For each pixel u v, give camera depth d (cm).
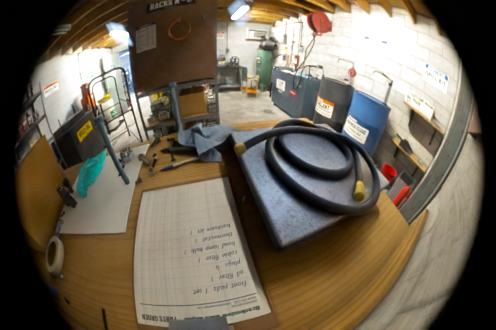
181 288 16.3
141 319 10.3
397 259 13.0
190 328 11.2
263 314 14.4
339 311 12.3
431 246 6.5
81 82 131.4
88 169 28.3
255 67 435.9
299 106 242.9
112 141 216.8
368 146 144.0
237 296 16.5
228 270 19.6
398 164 133.9
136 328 8.7
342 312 11.3
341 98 169.0
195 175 35.1
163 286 15.9
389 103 128.4
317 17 151.1
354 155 30.5
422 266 5.9
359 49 139.4
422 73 58.4
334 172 25.2
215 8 83.7
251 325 13.1
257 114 286.0
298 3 151.2
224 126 53.5
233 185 33.3
